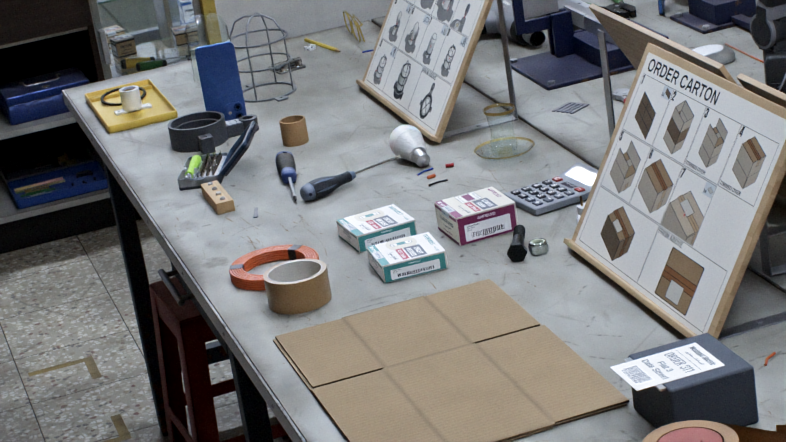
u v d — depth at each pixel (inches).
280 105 150.44
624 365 91.80
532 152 131.39
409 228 119.63
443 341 104.02
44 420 180.53
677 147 106.03
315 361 104.05
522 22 148.98
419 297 110.14
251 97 153.67
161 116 150.86
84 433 176.64
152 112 153.15
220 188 131.56
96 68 221.16
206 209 130.39
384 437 94.51
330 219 125.03
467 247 116.97
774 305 102.76
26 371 191.87
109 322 200.58
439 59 138.83
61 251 222.75
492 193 119.78
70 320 202.68
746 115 100.61
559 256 113.50
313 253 117.94
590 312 105.42
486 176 128.27
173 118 151.24
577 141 132.13
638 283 106.06
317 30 177.92
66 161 235.70
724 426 86.51
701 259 100.96
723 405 89.88
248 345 108.11
